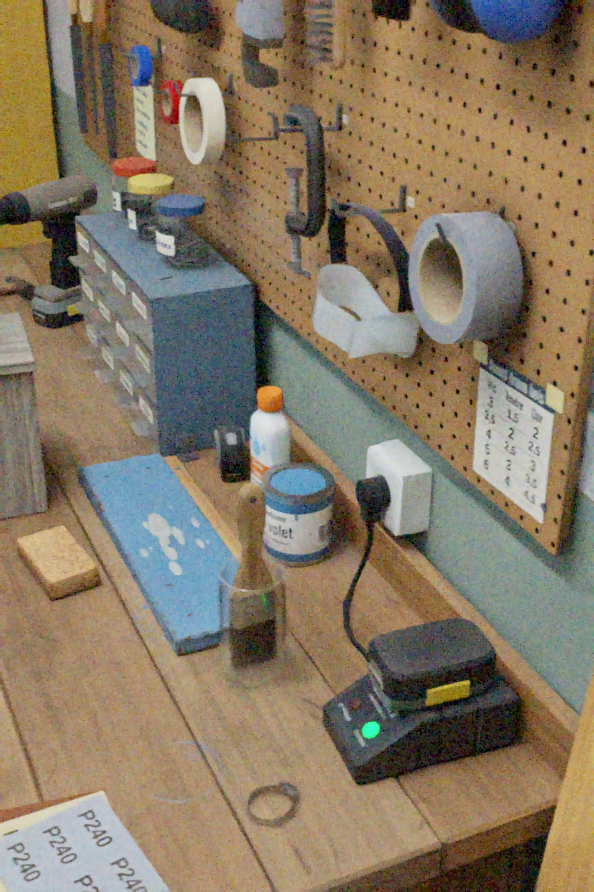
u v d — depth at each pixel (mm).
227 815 1074
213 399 1660
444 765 1132
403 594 1362
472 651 1109
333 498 1425
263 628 1233
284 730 1173
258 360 1752
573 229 942
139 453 1681
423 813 1082
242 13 1308
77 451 1686
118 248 1732
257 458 1513
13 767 1126
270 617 1230
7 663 1265
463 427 1169
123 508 1506
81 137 2488
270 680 1241
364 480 1323
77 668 1258
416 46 1110
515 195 1007
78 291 2098
